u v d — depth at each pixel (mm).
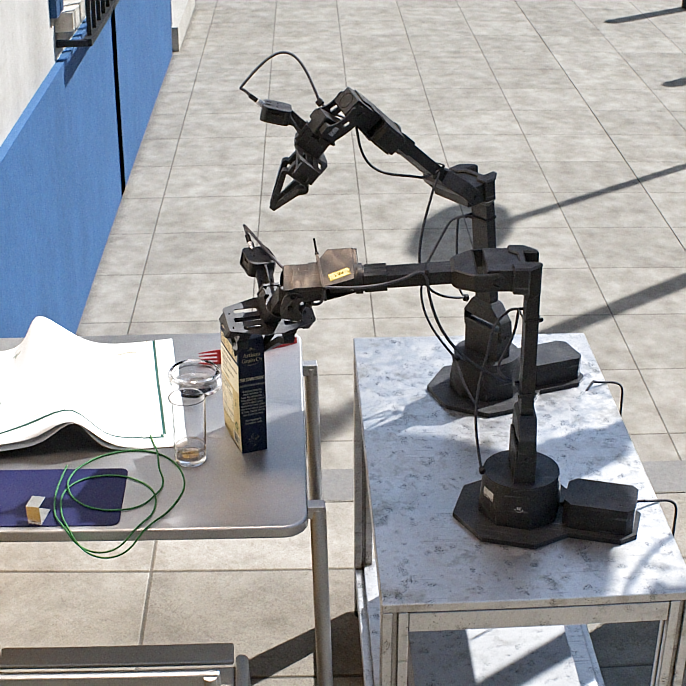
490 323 2556
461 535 2179
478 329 2560
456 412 2542
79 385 2404
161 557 3312
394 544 2158
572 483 2215
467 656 2582
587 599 2030
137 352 2635
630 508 2146
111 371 2554
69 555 3315
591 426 2492
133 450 2304
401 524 2209
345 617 3101
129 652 2280
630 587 2047
